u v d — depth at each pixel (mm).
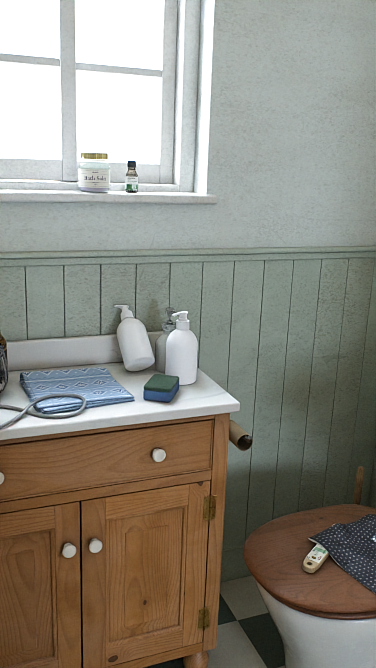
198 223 1696
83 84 1646
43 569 1394
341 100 1753
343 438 2070
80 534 1411
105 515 1406
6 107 1561
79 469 1353
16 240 1535
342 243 1881
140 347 1564
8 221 1516
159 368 1608
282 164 1740
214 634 1618
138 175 1748
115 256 1611
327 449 2058
